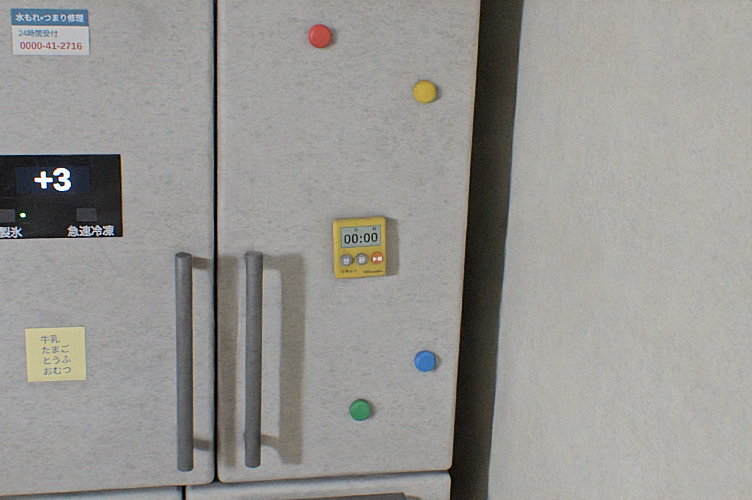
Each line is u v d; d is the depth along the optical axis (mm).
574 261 1467
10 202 1513
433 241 1640
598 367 1398
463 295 1968
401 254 1637
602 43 1365
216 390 1679
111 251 1558
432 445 1733
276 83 1535
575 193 1459
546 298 1570
